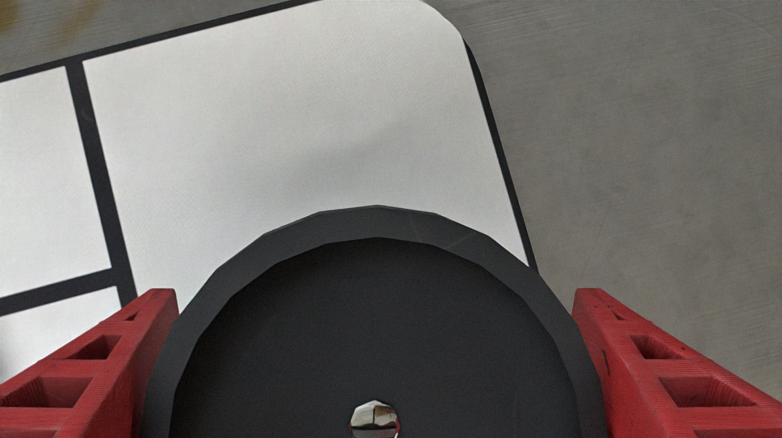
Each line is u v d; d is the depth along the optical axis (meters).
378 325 0.091
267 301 0.090
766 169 0.133
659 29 0.135
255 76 0.128
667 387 0.078
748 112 0.134
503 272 0.083
